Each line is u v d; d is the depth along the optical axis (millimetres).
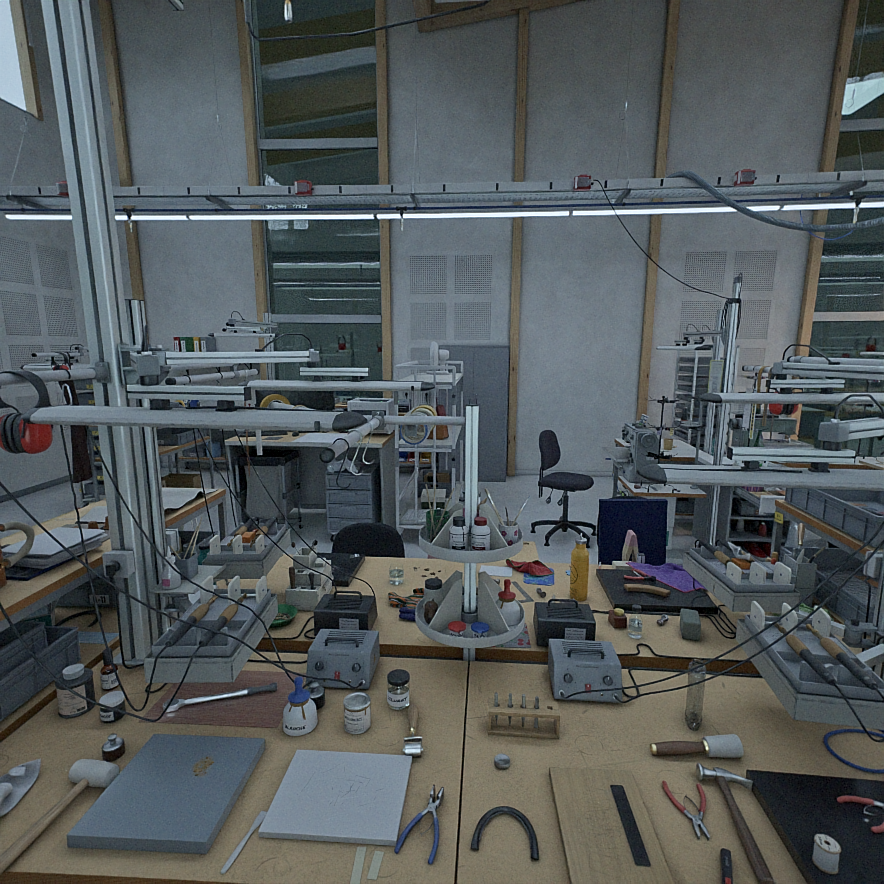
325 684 1706
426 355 7572
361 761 1398
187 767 1363
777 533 2622
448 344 7522
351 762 1395
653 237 6990
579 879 1096
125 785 1313
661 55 6713
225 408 1229
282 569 2607
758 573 1919
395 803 1273
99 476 5882
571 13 6706
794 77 6652
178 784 1313
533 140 6983
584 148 6955
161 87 7219
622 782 1332
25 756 1450
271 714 1594
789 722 1581
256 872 1131
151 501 1867
